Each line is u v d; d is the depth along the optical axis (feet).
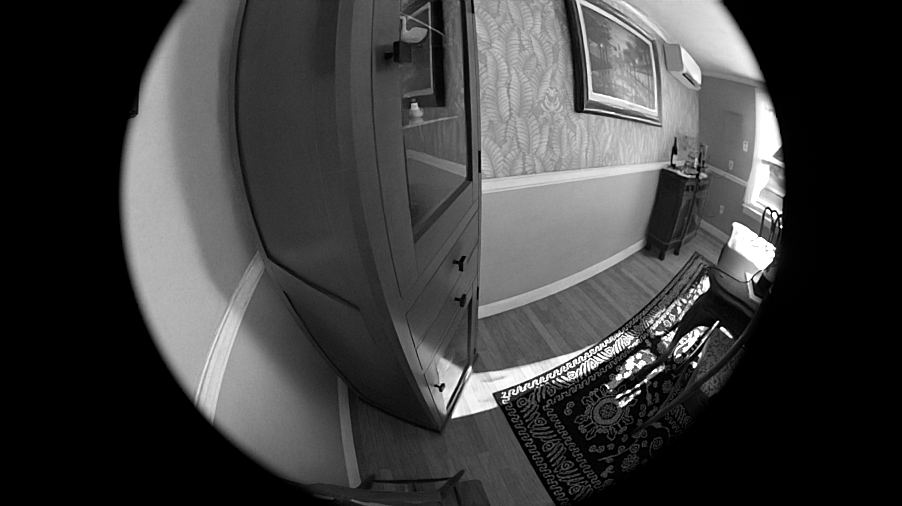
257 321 1.422
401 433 2.110
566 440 1.631
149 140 0.360
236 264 1.379
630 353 2.878
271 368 1.262
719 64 2.875
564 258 4.912
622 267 5.579
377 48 0.736
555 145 3.867
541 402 2.543
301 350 2.080
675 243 5.130
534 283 4.901
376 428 2.134
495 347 3.965
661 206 5.344
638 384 2.092
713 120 4.814
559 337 3.923
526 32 3.052
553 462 1.283
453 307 1.932
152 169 0.418
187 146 0.788
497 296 4.711
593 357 3.167
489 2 2.737
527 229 4.290
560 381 2.878
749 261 1.094
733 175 4.133
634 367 2.511
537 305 4.940
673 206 4.824
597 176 4.354
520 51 3.154
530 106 3.513
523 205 4.084
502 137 3.571
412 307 1.217
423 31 1.746
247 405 0.618
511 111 3.465
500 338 4.175
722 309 1.068
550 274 4.958
